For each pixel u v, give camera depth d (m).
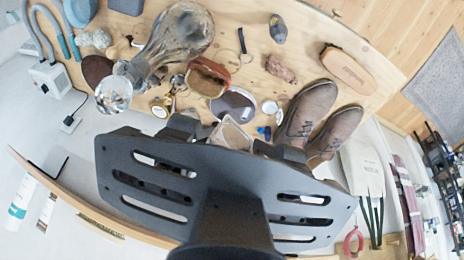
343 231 0.497
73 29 0.278
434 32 0.550
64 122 0.389
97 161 0.062
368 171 0.591
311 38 0.291
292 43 0.308
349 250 0.392
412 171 1.062
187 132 0.100
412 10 0.535
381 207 0.523
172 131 0.094
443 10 0.402
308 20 0.264
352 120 0.394
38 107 0.381
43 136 0.342
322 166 0.673
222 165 0.064
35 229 0.176
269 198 0.069
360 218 0.551
